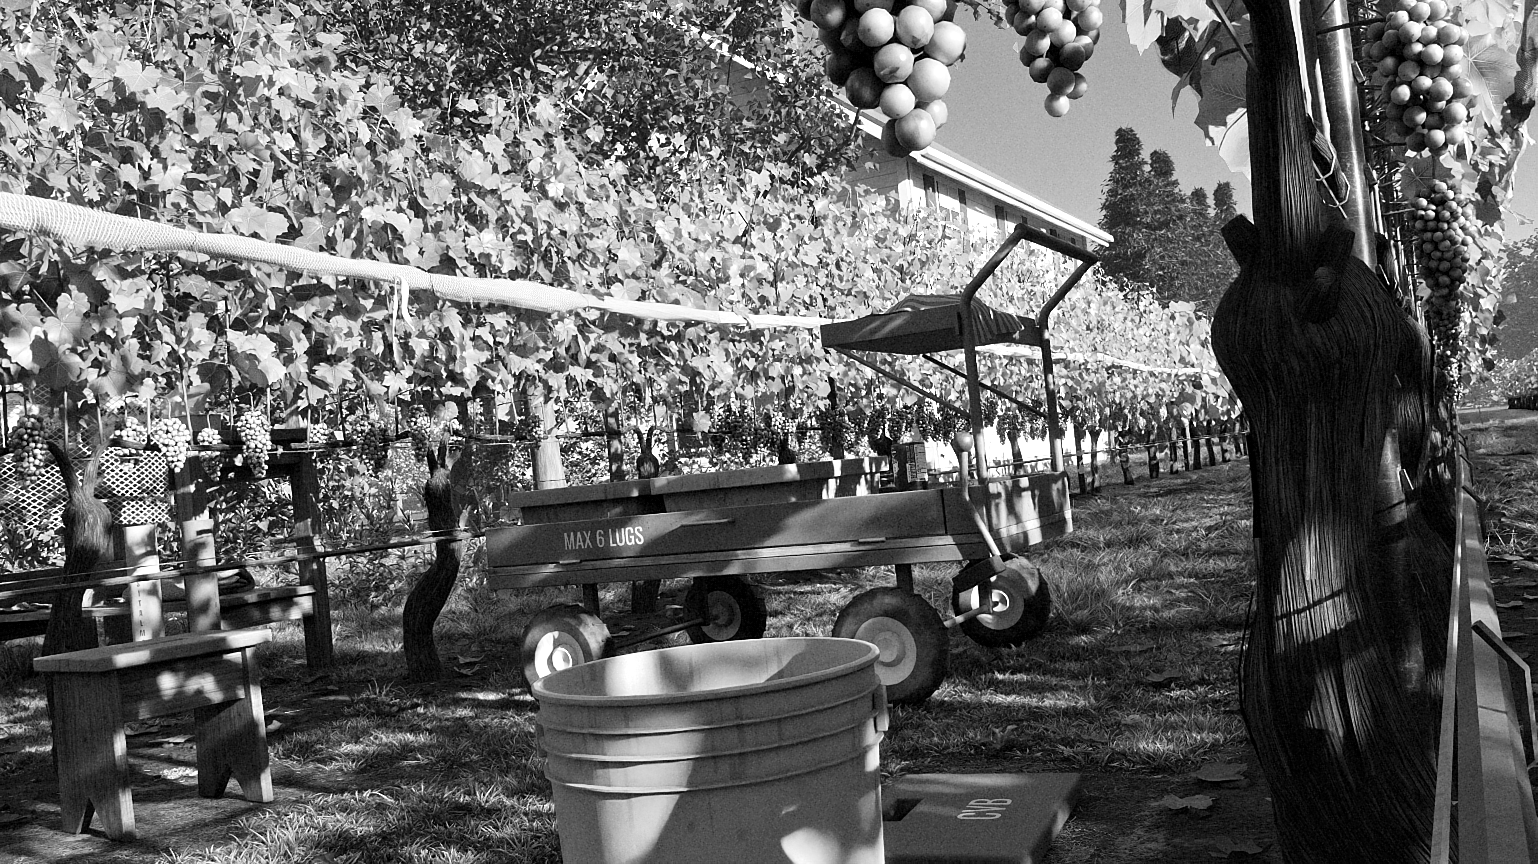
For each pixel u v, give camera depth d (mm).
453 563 4134
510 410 4668
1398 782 713
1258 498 807
